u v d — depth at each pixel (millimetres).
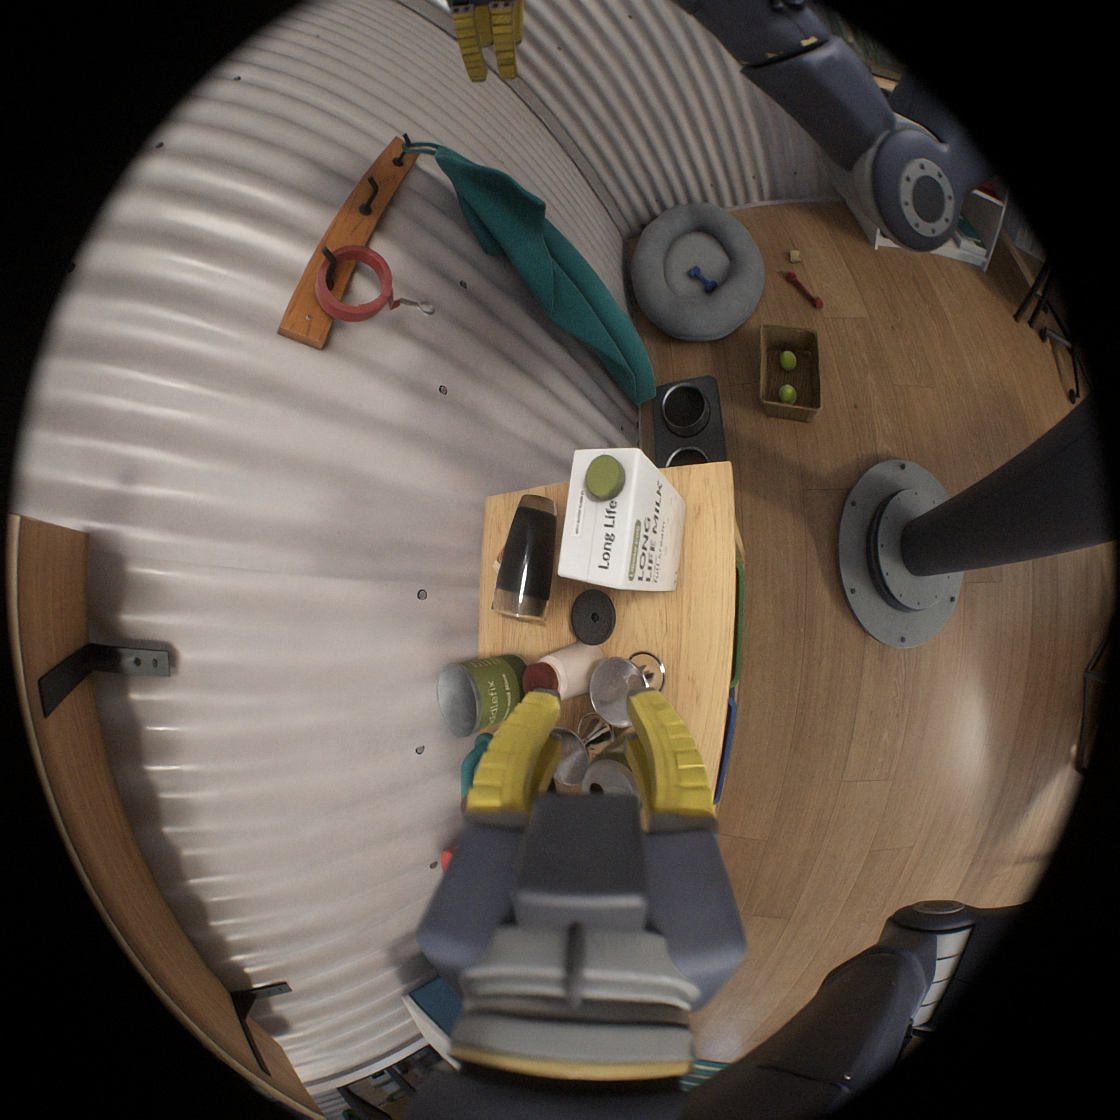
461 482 526
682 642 343
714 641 322
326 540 335
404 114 264
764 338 888
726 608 318
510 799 110
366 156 260
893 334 610
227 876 135
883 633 649
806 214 747
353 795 328
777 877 734
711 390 1072
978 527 222
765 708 896
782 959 581
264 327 224
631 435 1189
